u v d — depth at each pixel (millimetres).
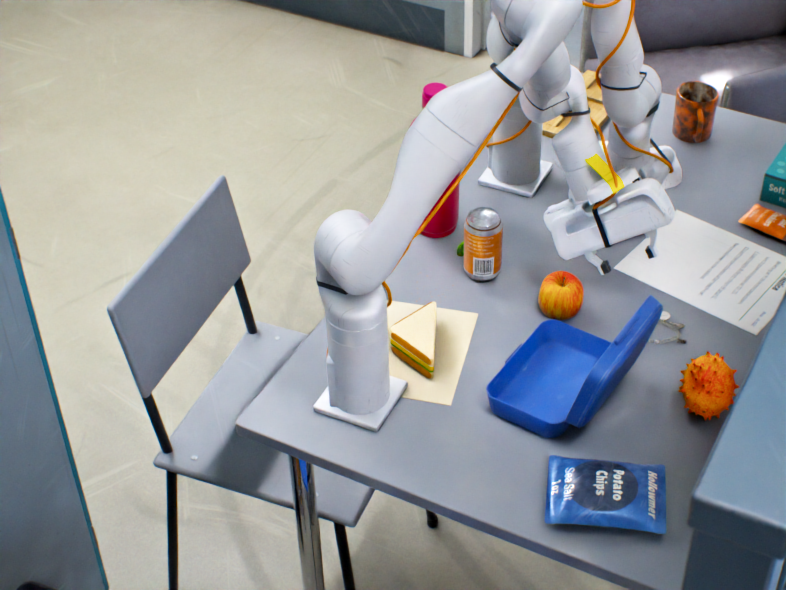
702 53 3278
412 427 1984
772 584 915
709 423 1983
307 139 3892
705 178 2467
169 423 3007
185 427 2376
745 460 892
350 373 1935
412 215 1779
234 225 2417
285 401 2030
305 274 3412
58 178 3754
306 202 3652
